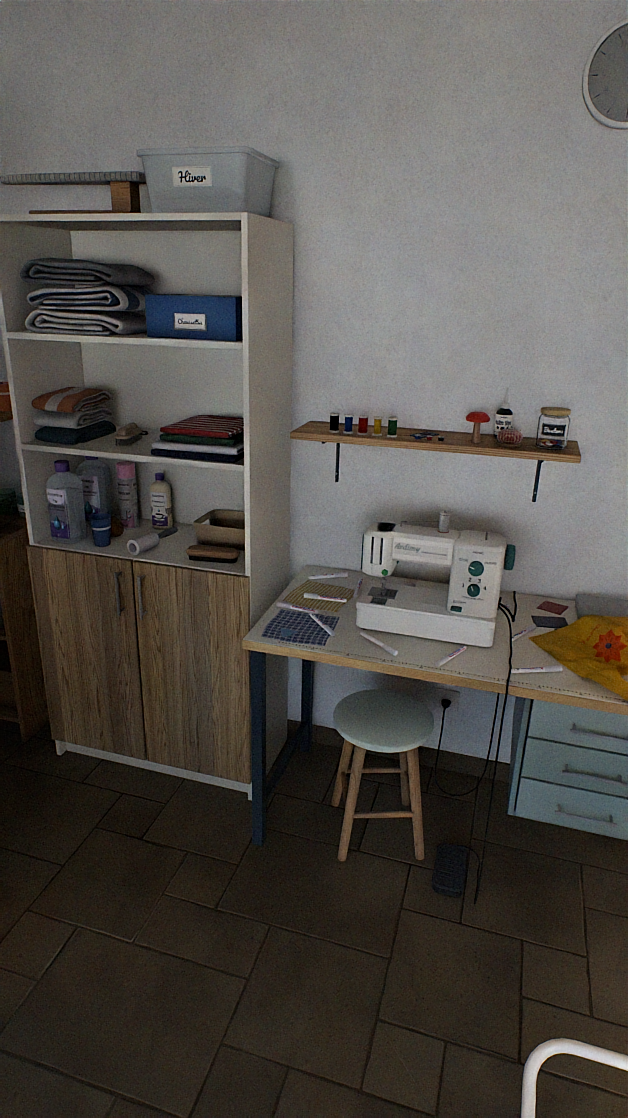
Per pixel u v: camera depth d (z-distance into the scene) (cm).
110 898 205.3
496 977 184.2
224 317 192.9
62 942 191.3
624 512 213.0
